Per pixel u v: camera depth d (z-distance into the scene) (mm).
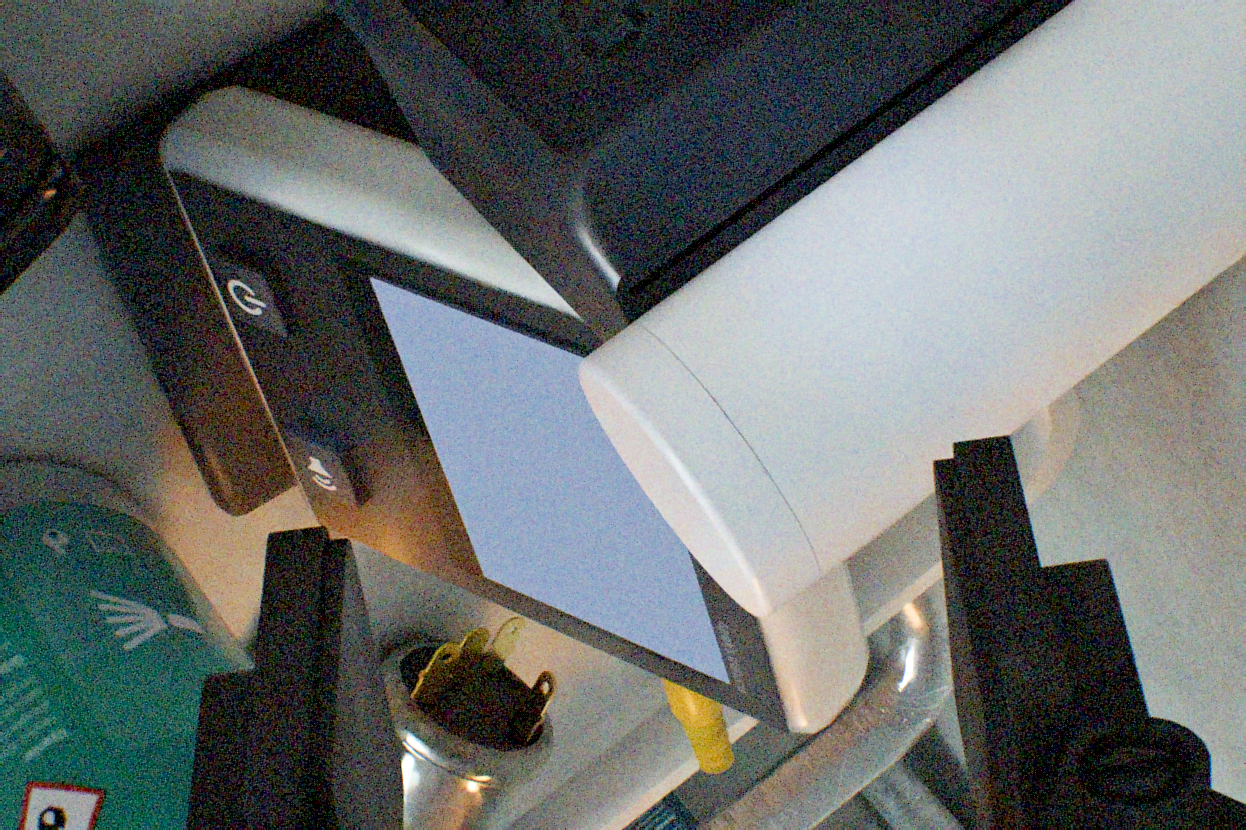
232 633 567
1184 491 873
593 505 517
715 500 337
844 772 741
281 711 257
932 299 341
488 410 518
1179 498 884
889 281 342
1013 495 268
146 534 572
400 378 531
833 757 742
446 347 512
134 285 556
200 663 533
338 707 260
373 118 563
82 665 525
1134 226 346
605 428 366
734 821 740
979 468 272
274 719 256
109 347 576
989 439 275
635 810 693
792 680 520
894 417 341
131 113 551
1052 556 1093
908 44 359
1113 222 345
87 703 517
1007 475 270
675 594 520
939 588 732
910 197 346
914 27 359
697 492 337
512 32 376
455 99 376
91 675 523
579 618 549
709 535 347
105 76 544
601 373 346
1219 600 921
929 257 342
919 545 701
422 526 565
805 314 341
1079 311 346
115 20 539
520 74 370
